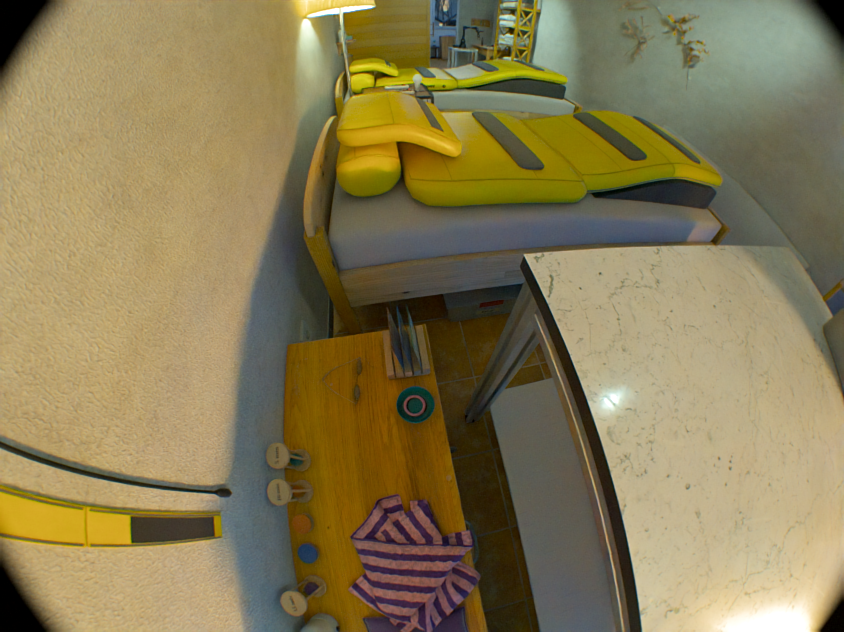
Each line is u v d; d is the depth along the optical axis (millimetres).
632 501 188
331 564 437
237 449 400
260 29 468
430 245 839
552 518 655
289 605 298
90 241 152
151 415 227
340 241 764
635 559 155
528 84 1739
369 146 732
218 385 392
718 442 205
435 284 962
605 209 880
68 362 119
